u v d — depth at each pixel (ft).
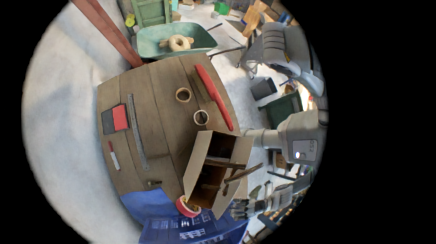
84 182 0.604
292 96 1.578
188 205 0.926
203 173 0.818
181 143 1.105
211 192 0.608
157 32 2.876
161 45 2.836
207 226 0.509
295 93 1.382
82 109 1.030
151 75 1.286
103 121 1.159
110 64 2.160
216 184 0.609
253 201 0.307
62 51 0.438
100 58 1.628
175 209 0.892
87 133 1.042
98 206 0.545
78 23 0.485
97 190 0.736
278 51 0.168
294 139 0.393
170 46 2.618
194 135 1.120
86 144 0.952
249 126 3.736
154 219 0.791
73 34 0.520
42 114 0.258
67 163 0.486
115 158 1.036
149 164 1.058
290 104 1.817
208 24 5.349
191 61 1.326
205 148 0.676
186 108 1.184
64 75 0.620
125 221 0.734
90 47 1.167
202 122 1.148
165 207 0.914
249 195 2.855
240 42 4.943
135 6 1.766
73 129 0.771
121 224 0.604
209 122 1.146
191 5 5.469
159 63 1.326
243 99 3.999
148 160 1.068
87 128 1.070
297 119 0.411
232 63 4.433
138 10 2.018
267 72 4.414
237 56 4.572
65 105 0.675
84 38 0.880
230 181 0.356
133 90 1.246
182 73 1.283
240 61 3.947
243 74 4.293
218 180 0.613
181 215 0.835
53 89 0.438
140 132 1.136
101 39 1.556
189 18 5.555
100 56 1.620
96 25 0.573
